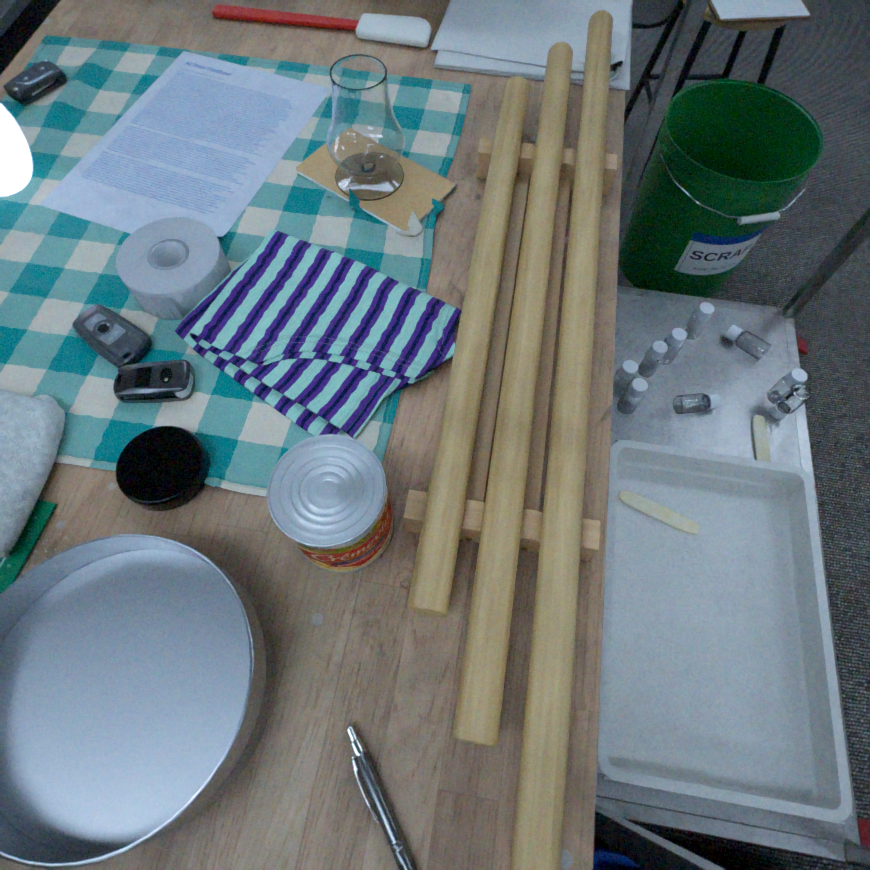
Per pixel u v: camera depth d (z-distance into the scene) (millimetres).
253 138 681
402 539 474
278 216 628
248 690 363
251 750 399
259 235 615
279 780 398
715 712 973
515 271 582
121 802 365
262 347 543
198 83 724
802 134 1332
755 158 1463
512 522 428
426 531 426
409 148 677
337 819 389
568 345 499
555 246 597
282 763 403
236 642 407
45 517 475
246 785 397
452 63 742
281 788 396
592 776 402
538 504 474
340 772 401
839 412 1451
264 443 509
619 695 982
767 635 1028
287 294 570
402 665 432
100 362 543
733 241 1371
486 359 500
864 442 1415
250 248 607
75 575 426
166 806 364
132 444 487
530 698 381
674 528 1113
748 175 1500
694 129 1459
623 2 782
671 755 944
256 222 623
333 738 410
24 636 407
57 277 587
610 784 936
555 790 354
